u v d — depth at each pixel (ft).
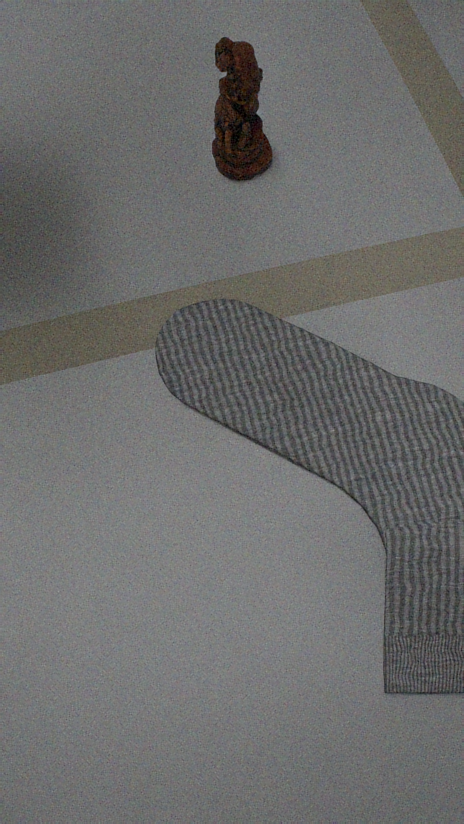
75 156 1.991
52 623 1.555
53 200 1.940
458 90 2.053
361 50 2.114
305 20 2.163
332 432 1.680
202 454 1.682
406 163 1.961
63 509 1.643
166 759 1.455
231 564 1.593
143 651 1.532
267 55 2.112
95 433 1.705
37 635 1.547
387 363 1.752
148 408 1.725
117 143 2.004
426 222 1.892
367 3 2.187
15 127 2.035
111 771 1.448
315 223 1.896
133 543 1.613
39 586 1.584
